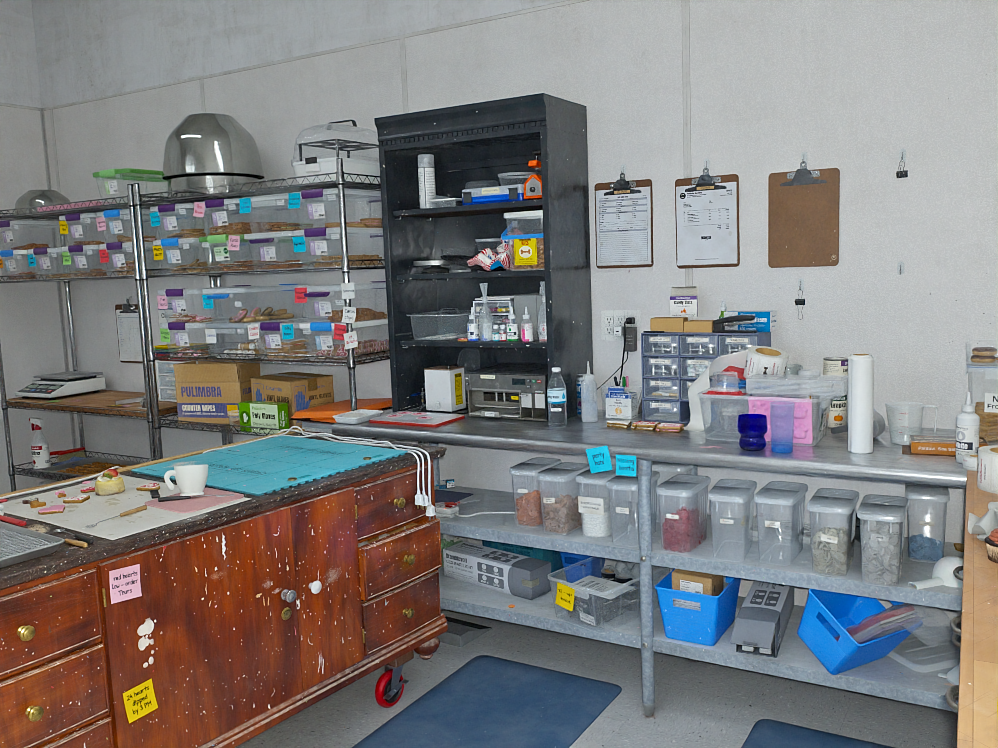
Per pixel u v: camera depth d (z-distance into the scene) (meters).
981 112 2.678
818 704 2.926
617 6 3.217
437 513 3.307
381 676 2.992
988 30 2.643
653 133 3.207
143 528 2.170
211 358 3.902
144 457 4.927
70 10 4.776
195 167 3.808
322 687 2.621
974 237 2.728
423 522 2.957
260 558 2.413
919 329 2.839
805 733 2.719
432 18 3.623
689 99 3.124
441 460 3.879
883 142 2.825
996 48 2.638
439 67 3.635
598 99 3.299
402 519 2.877
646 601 2.836
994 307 2.724
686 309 3.100
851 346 2.951
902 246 2.835
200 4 4.279
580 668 3.250
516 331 3.264
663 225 3.231
